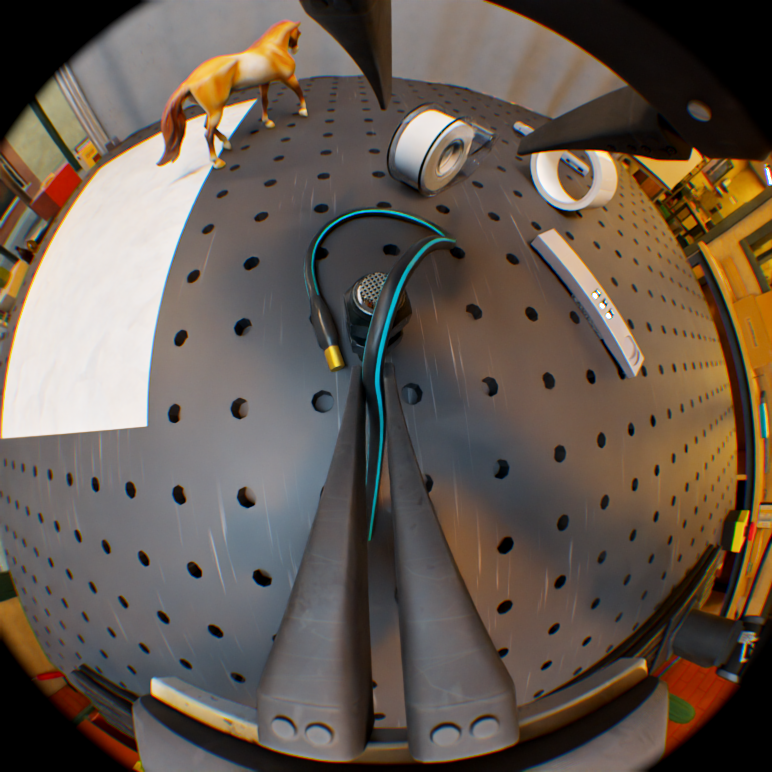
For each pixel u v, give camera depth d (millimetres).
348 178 184
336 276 160
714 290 370
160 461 122
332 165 187
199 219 161
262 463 132
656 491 159
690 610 93
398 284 78
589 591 133
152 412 128
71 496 98
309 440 138
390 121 222
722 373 238
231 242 158
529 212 203
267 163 183
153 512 114
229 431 133
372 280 85
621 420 167
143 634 83
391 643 116
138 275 144
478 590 129
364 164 191
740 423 410
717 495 178
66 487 98
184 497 130
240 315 148
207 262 153
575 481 151
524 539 139
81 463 107
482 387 169
